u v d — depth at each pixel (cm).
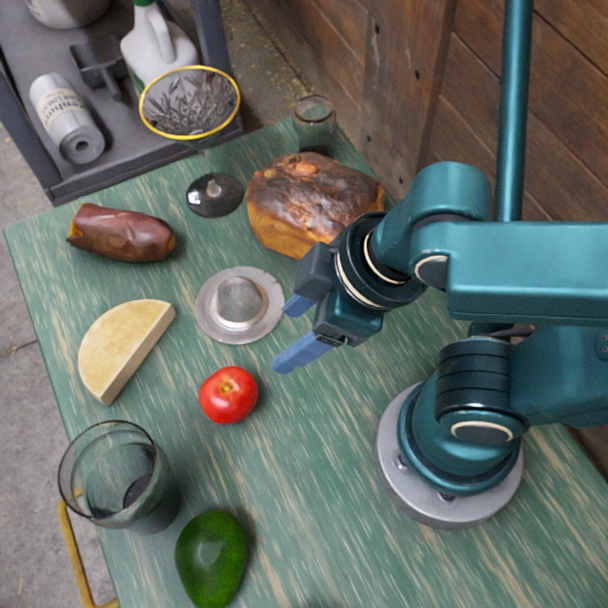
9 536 117.5
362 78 142.8
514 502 64.3
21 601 111.9
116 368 70.4
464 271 32.3
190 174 88.5
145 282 79.7
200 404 71.0
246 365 73.2
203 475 66.9
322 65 161.9
